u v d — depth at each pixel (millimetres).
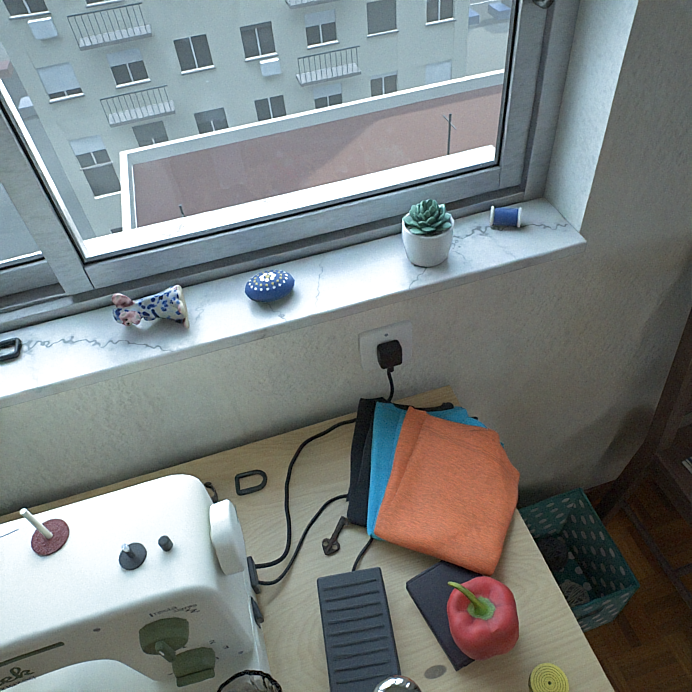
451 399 932
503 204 886
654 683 1276
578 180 800
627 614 1374
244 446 903
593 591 1413
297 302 778
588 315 981
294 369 862
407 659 684
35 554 505
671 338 1114
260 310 773
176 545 502
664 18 632
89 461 874
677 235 901
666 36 648
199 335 751
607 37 667
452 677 667
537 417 1179
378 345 856
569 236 824
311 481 852
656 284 975
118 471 910
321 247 842
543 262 818
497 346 969
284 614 730
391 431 877
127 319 735
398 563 761
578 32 715
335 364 881
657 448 1142
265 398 889
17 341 759
